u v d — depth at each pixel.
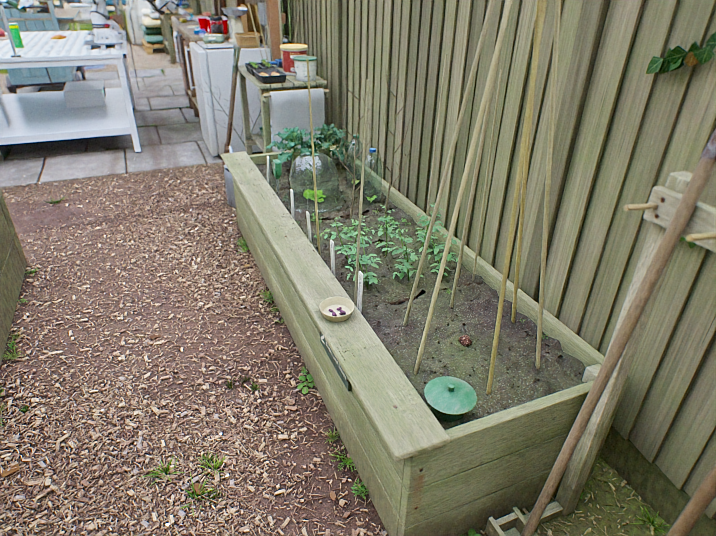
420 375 1.501
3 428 1.795
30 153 4.313
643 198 1.390
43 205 3.426
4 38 4.497
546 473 1.507
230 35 4.241
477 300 1.821
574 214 1.630
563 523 1.531
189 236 3.091
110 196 3.583
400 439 1.195
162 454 1.726
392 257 2.087
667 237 0.986
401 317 1.735
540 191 1.753
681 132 1.265
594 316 1.640
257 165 3.001
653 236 1.081
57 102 4.918
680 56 1.195
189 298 2.504
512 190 1.903
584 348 1.527
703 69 1.189
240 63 3.946
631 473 1.630
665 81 1.278
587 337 1.686
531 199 1.810
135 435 1.778
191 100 5.654
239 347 2.206
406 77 2.483
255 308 2.459
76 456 1.713
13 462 1.676
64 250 2.909
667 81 1.273
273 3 3.823
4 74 7.171
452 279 1.957
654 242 1.081
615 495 1.617
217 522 1.507
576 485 1.468
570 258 1.678
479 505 1.442
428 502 1.325
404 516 1.321
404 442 1.187
